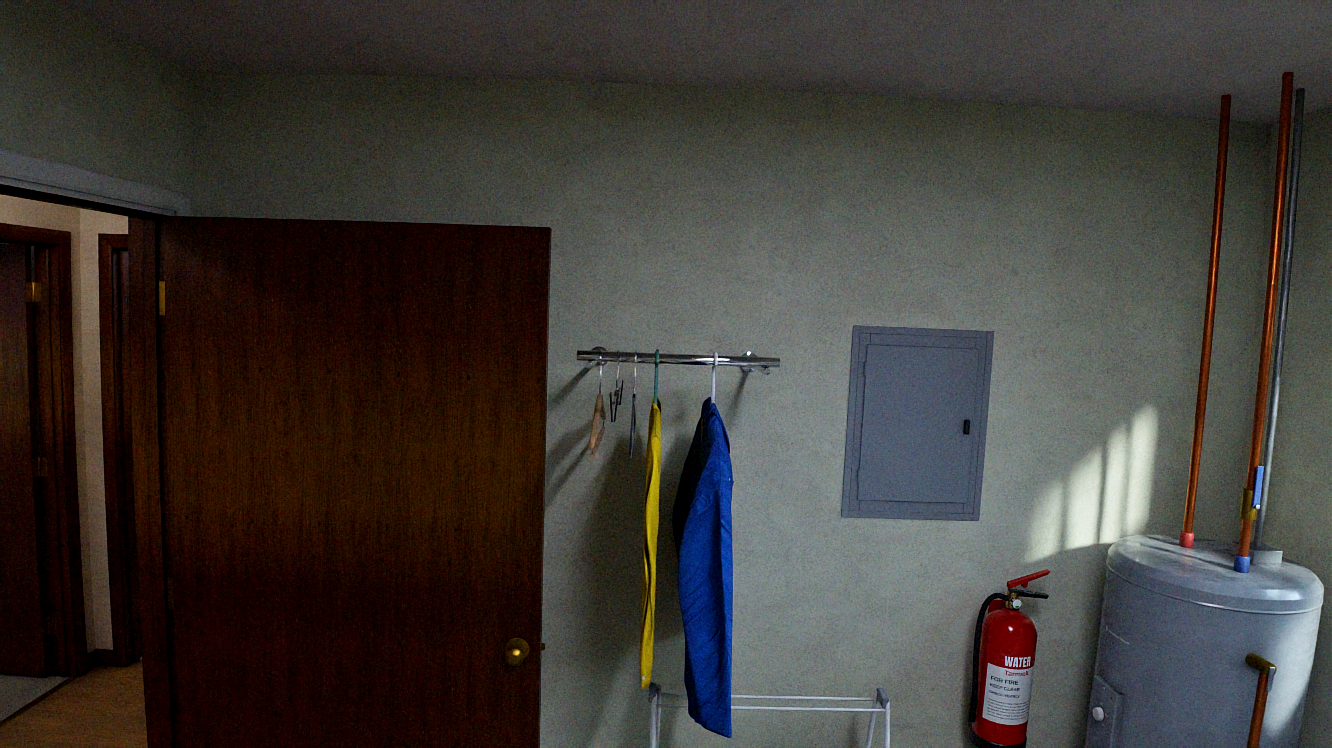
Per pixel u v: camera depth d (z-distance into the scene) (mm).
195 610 2018
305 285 1944
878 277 2107
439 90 2044
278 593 2017
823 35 1633
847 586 2186
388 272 1944
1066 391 2143
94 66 1647
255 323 1951
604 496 2152
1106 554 2189
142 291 1983
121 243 3467
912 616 2197
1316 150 1925
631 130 2061
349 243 1936
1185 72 1716
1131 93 1903
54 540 3447
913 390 2129
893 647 2205
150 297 1973
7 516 3400
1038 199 2093
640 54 1810
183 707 2043
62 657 3500
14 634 3452
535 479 1998
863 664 2208
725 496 1566
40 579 3441
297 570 2012
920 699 2221
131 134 1790
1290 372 2000
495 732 2060
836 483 2158
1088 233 2104
